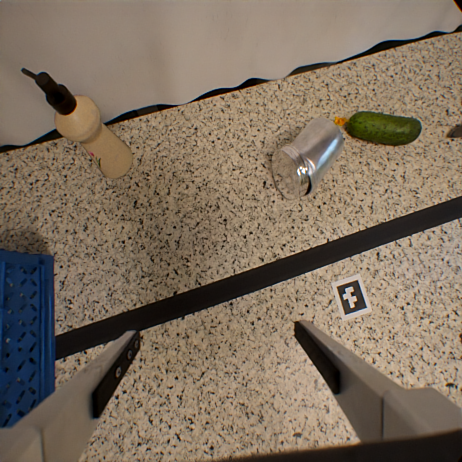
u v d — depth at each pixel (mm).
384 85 451
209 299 359
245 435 317
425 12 428
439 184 401
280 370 335
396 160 413
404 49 471
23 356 296
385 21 423
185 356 341
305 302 357
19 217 392
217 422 321
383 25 430
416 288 361
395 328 347
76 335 348
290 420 321
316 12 371
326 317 352
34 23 270
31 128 408
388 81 453
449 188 400
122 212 393
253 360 339
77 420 51
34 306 326
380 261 371
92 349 344
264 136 426
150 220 390
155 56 350
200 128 430
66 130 285
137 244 380
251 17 342
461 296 358
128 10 293
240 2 316
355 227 384
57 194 402
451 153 415
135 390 331
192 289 363
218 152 418
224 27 348
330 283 364
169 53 345
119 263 373
